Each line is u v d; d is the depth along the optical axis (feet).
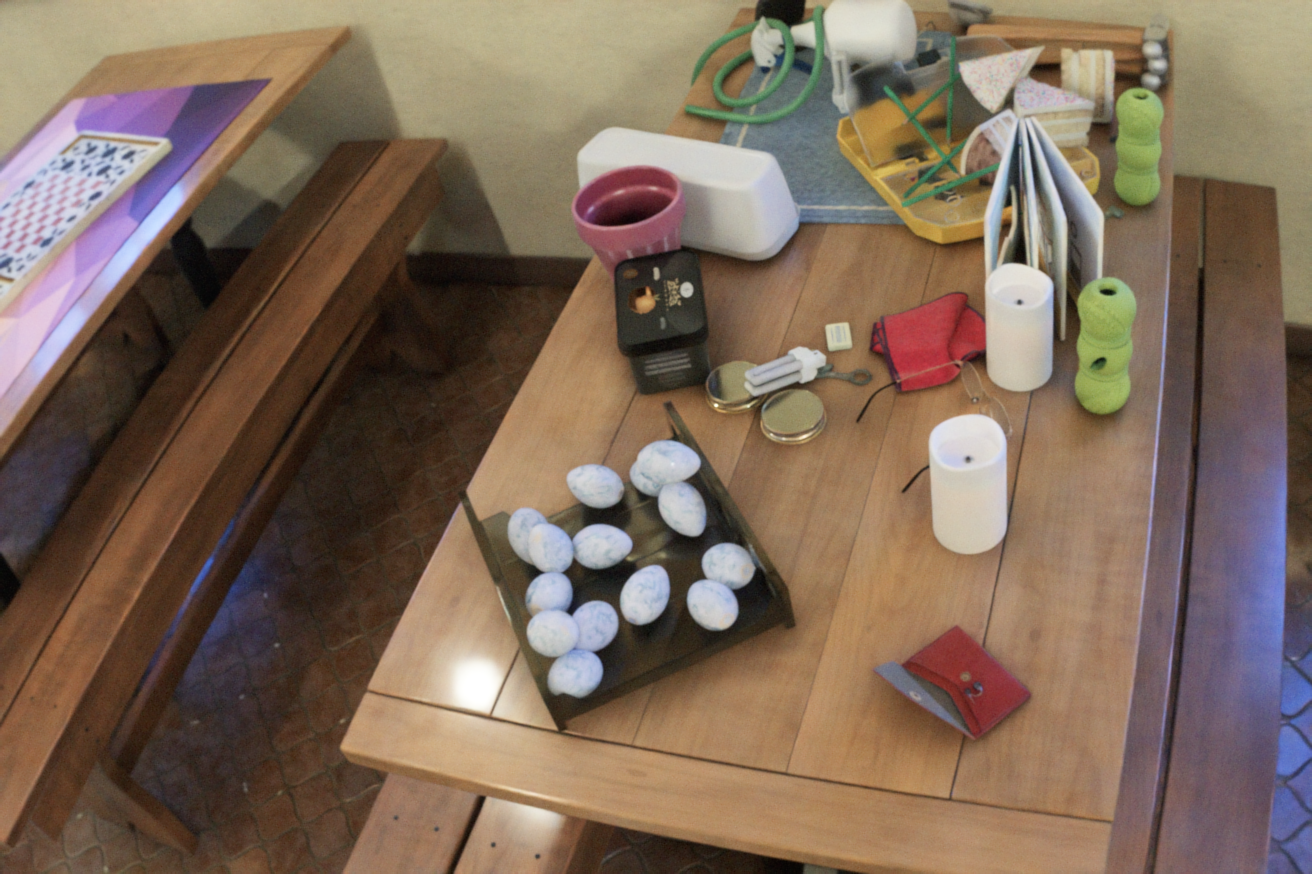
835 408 4.842
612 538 4.355
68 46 8.891
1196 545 5.361
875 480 4.579
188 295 10.424
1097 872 3.479
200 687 7.533
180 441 6.829
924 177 5.478
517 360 9.082
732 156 5.384
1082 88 5.778
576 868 4.928
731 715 4.027
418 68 8.313
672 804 3.844
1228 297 6.352
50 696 5.720
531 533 4.289
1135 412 4.612
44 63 9.100
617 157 5.546
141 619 6.145
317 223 8.064
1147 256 5.177
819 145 5.998
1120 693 3.858
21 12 8.699
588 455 4.868
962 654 4.000
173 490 6.566
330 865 6.589
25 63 9.149
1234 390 5.919
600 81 8.033
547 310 9.408
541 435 4.978
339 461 8.687
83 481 9.030
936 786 3.754
